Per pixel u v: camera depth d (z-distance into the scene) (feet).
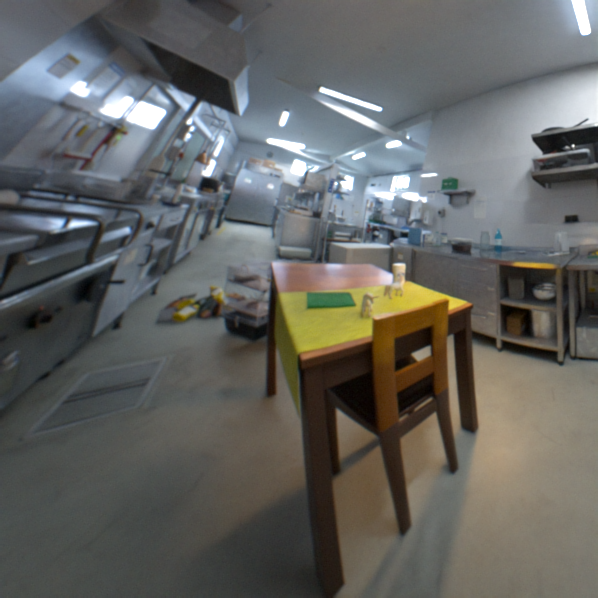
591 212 6.740
